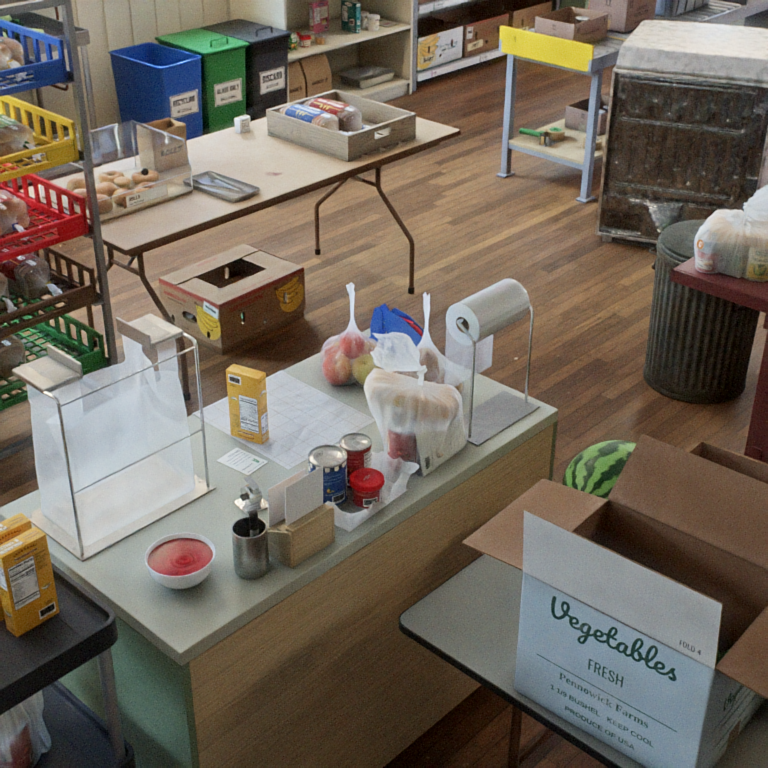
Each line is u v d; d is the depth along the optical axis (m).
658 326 4.624
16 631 2.149
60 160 3.843
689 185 5.709
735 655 1.977
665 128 5.624
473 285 5.568
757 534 2.197
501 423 2.911
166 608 2.326
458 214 6.323
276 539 2.430
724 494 2.253
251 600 2.347
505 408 2.972
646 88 5.570
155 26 7.101
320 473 2.424
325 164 4.852
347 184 6.699
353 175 4.926
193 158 4.904
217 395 4.688
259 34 7.003
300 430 2.884
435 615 2.488
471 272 5.693
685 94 5.525
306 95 7.657
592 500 2.351
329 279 5.618
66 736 2.409
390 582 2.677
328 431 2.881
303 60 7.595
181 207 4.441
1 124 3.896
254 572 2.394
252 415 2.797
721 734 2.111
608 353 5.001
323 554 2.472
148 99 6.650
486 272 5.693
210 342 4.977
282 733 2.567
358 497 2.594
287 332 5.151
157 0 7.032
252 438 2.831
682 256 4.408
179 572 2.336
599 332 5.164
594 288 5.545
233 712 2.408
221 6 7.391
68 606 2.227
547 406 2.989
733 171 5.600
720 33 5.772
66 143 3.838
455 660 2.375
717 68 5.422
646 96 5.587
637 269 5.728
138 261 4.515
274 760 2.580
